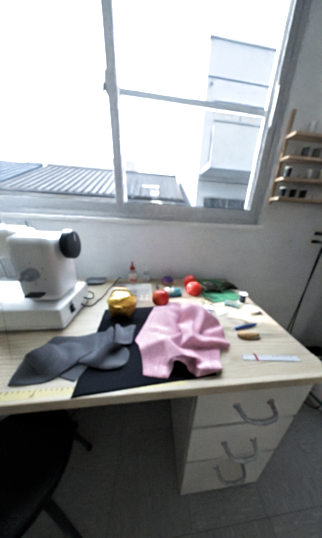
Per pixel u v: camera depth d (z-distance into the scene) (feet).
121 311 1.692
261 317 1.911
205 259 3.015
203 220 2.783
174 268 3.010
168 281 2.588
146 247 2.792
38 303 1.492
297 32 2.026
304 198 2.607
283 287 3.495
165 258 2.912
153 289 2.480
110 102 2.071
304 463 2.465
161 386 1.076
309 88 2.209
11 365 1.164
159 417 2.930
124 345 1.394
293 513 2.036
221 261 3.071
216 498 2.114
